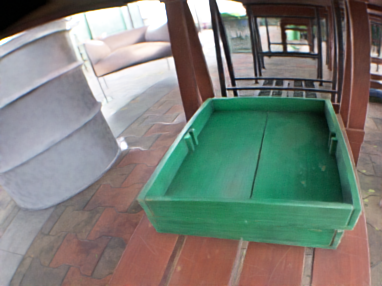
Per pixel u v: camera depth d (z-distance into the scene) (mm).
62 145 784
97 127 905
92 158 934
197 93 653
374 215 732
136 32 1558
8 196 1077
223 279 375
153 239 435
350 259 371
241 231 388
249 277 372
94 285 682
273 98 529
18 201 912
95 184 982
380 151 933
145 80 2043
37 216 918
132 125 1307
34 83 527
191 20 477
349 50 506
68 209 909
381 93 1182
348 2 297
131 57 1457
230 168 433
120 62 1459
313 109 537
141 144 1138
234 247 407
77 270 721
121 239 780
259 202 319
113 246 766
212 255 402
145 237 439
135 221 819
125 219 831
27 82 504
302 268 372
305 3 858
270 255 391
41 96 589
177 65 570
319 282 354
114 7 274
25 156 704
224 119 557
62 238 815
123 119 1400
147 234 443
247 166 432
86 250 767
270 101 539
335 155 432
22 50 377
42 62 492
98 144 937
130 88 1920
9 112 538
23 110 572
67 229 840
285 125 514
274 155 445
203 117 529
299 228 354
